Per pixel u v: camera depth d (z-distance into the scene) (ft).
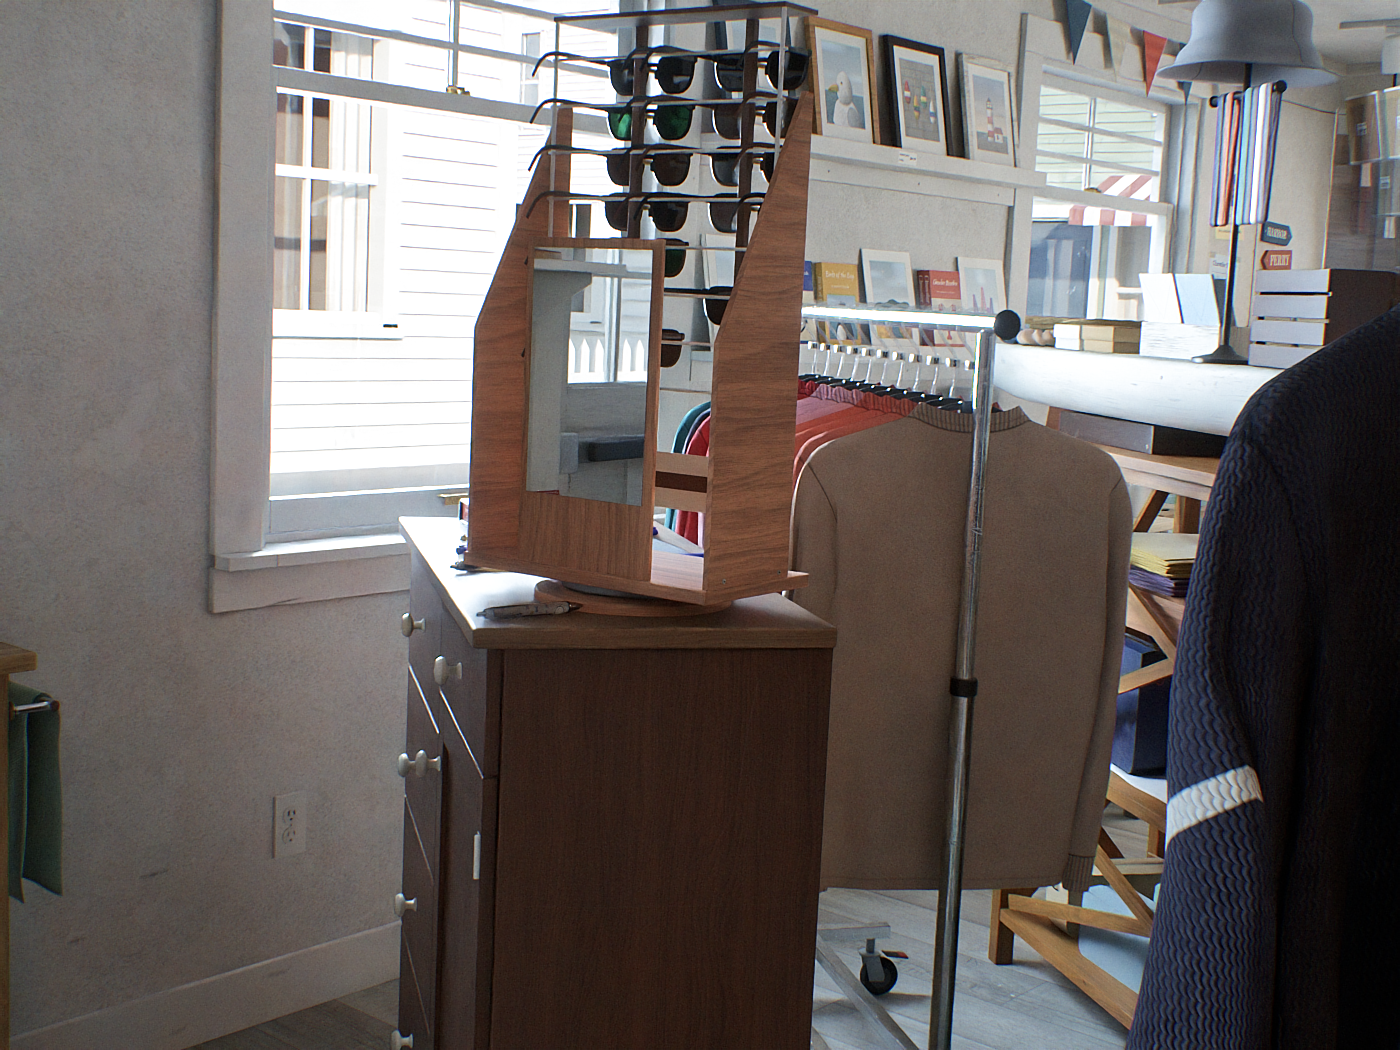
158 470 9.563
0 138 8.686
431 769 8.192
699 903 6.783
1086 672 8.268
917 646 8.077
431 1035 8.030
